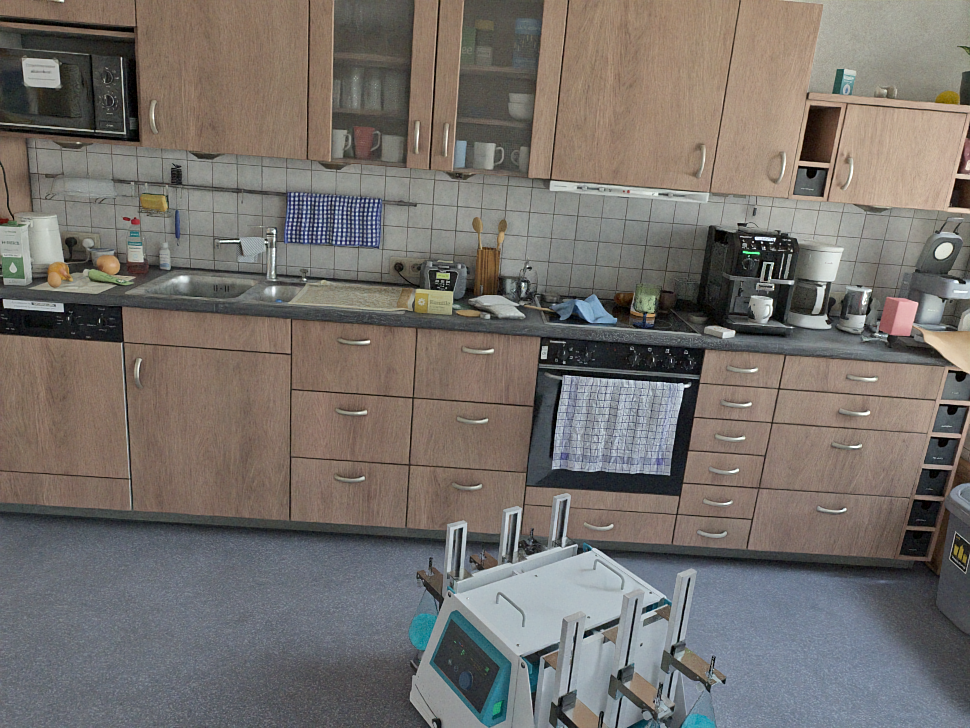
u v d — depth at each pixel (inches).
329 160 109.20
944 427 112.55
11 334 106.52
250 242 119.13
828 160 110.97
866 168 110.53
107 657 89.08
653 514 115.62
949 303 130.02
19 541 111.09
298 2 103.19
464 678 70.31
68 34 108.06
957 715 90.97
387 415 110.43
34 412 109.55
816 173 111.17
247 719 81.57
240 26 103.95
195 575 106.35
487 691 68.29
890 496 115.65
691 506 115.32
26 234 105.36
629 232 125.79
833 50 118.42
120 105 105.43
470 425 111.05
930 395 110.69
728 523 116.23
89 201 123.21
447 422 110.87
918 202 112.04
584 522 115.84
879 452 113.18
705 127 108.58
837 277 128.45
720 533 116.71
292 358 107.76
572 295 128.70
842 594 114.80
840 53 118.56
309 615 99.70
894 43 118.25
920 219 125.85
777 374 109.44
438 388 109.35
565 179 110.39
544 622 72.18
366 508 114.66
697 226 125.66
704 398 110.35
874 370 109.47
